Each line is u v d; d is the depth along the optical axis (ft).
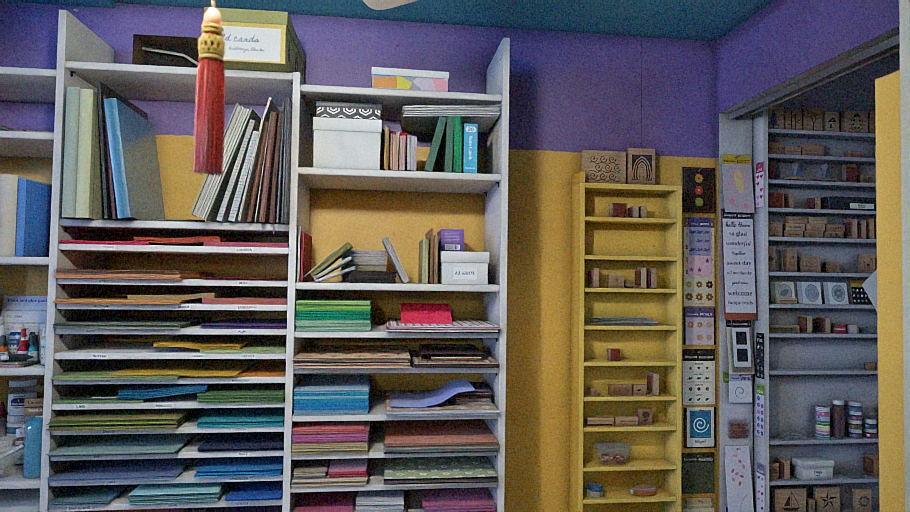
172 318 6.066
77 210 5.203
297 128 5.593
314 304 5.568
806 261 7.029
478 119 6.001
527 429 6.733
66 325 5.253
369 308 5.634
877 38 4.840
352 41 6.645
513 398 6.726
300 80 5.632
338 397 5.557
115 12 6.355
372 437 6.097
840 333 7.020
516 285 6.773
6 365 5.267
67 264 5.484
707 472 6.962
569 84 6.928
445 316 6.018
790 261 7.043
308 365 5.484
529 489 6.712
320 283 5.586
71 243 5.329
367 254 6.085
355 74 6.636
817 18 5.477
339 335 5.588
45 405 5.253
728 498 6.844
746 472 6.911
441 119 5.796
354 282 5.639
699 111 7.108
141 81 5.741
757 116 7.044
